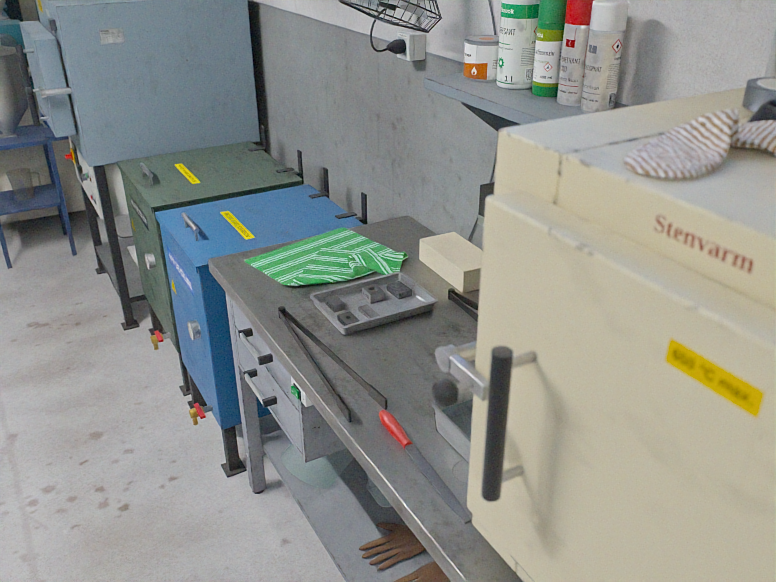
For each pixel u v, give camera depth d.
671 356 0.619
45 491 2.463
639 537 0.712
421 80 2.133
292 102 3.040
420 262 2.057
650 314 0.629
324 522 2.070
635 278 0.635
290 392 1.776
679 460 0.640
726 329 0.564
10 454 2.627
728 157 0.758
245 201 2.596
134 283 3.461
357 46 2.427
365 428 1.412
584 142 0.806
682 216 0.652
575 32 1.410
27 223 4.502
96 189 3.110
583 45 1.417
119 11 2.826
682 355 0.608
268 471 2.547
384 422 1.401
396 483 1.279
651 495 0.683
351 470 2.258
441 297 1.876
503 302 0.820
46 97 2.913
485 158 1.948
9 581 2.138
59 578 2.147
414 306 1.773
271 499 2.428
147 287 3.132
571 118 0.894
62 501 2.422
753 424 0.563
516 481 0.887
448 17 1.943
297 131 3.068
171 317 2.772
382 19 1.766
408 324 1.757
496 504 0.943
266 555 2.221
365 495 2.164
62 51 2.860
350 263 1.996
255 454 2.369
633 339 0.655
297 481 2.216
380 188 2.526
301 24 2.776
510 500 0.910
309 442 1.787
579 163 0.751
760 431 0.559
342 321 1.742
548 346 0.767
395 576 1.905
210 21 3.007
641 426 0.672
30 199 3.985
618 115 0.906
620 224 0.721
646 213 0.688
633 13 1.413
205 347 2.334
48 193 4.066
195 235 2.287
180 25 2.956
